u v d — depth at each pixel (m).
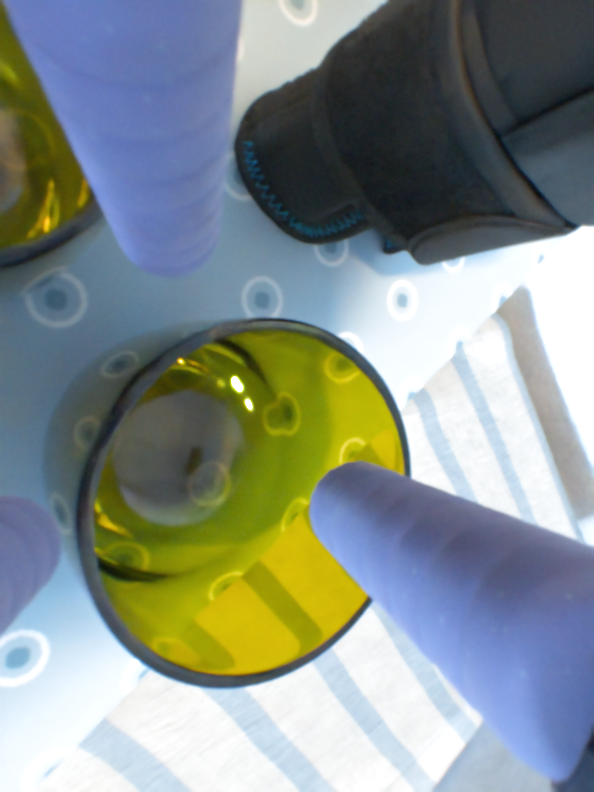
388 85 0.124
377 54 0.124
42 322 0.156
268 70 0.187
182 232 0.054
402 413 0.685
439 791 0.966
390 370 0.229
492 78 0.108
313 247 0.203
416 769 0.819
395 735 0.740
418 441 0.713
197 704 0.570
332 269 0.209
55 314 0.157
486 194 0.130
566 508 0.921
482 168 0.122
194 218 0.050
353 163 0.145
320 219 0.181
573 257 0.733
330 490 0.066
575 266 0.740
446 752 0.847
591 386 0.862
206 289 0.182
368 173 0.144
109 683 0.175
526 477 0.851
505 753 1.062
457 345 0.252
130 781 0.537
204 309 0.182
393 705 0.733
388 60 0.122
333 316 0.211
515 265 0.268
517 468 0.837
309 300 0.204
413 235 0.161
